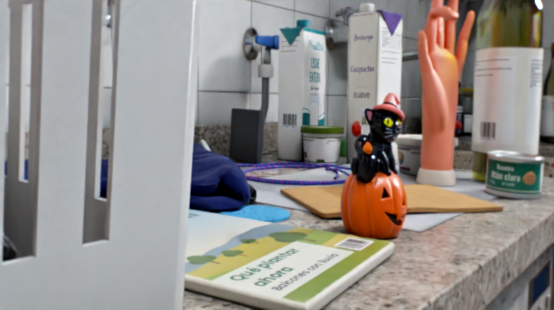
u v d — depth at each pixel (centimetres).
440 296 32.5
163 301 22.7
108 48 84.2
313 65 99.5
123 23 19.8
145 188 21.4
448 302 33.6
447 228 49.0
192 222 45.4
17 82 33.9
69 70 18.3
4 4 16.4
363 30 91.8
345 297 31.4
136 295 21.6
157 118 21.5
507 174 64.6
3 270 17.2
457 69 74.1
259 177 78.0
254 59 110.9
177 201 22.8
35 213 18.0
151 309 22.3
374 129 44.7
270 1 114.7
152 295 22.2
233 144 99.6
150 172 21.5
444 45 73.6
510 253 44.7
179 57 22.1
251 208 54.5
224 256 36.0
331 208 53.6
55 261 18.6
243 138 95.4
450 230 48.3
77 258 19.3
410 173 82.5
